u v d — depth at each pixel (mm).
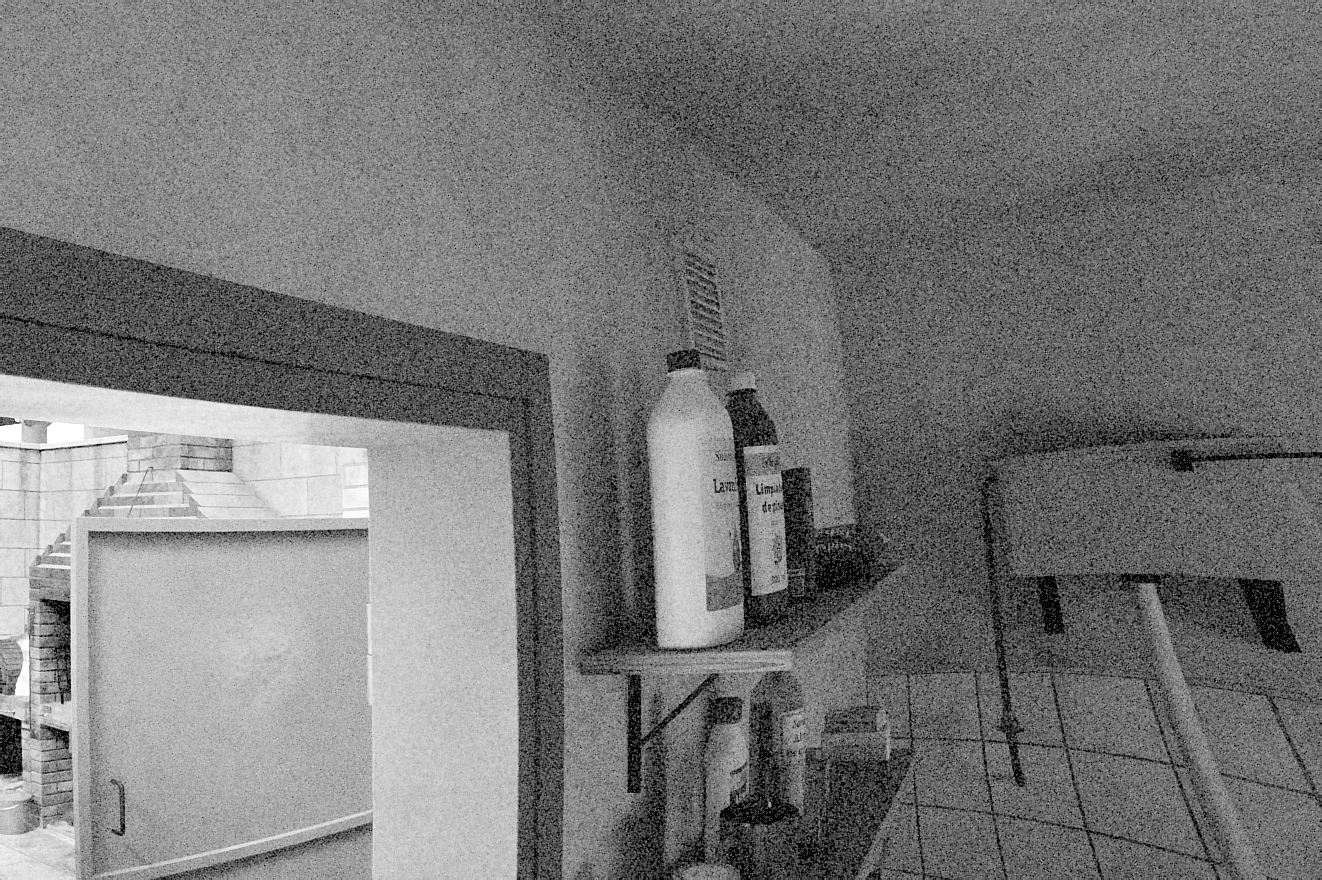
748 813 820
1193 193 1542
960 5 978
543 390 858
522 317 882
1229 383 1454
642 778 896
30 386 515
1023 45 1058
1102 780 1463
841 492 1818
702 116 1325
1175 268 1543
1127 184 1585
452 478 840
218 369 585
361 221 733
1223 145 1377
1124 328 1590
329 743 2724
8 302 484
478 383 779
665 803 929
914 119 1309
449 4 920
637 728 881
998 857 1541
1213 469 1330
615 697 878
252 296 612
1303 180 1438
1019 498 1541
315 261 683
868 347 2013
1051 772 1516
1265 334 1434
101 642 2375
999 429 1741
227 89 658
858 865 818
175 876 2293
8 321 488
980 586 1692
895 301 1984
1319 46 1034
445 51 890
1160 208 1578
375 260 734
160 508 5541
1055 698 1540
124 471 6694
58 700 5755
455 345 766
